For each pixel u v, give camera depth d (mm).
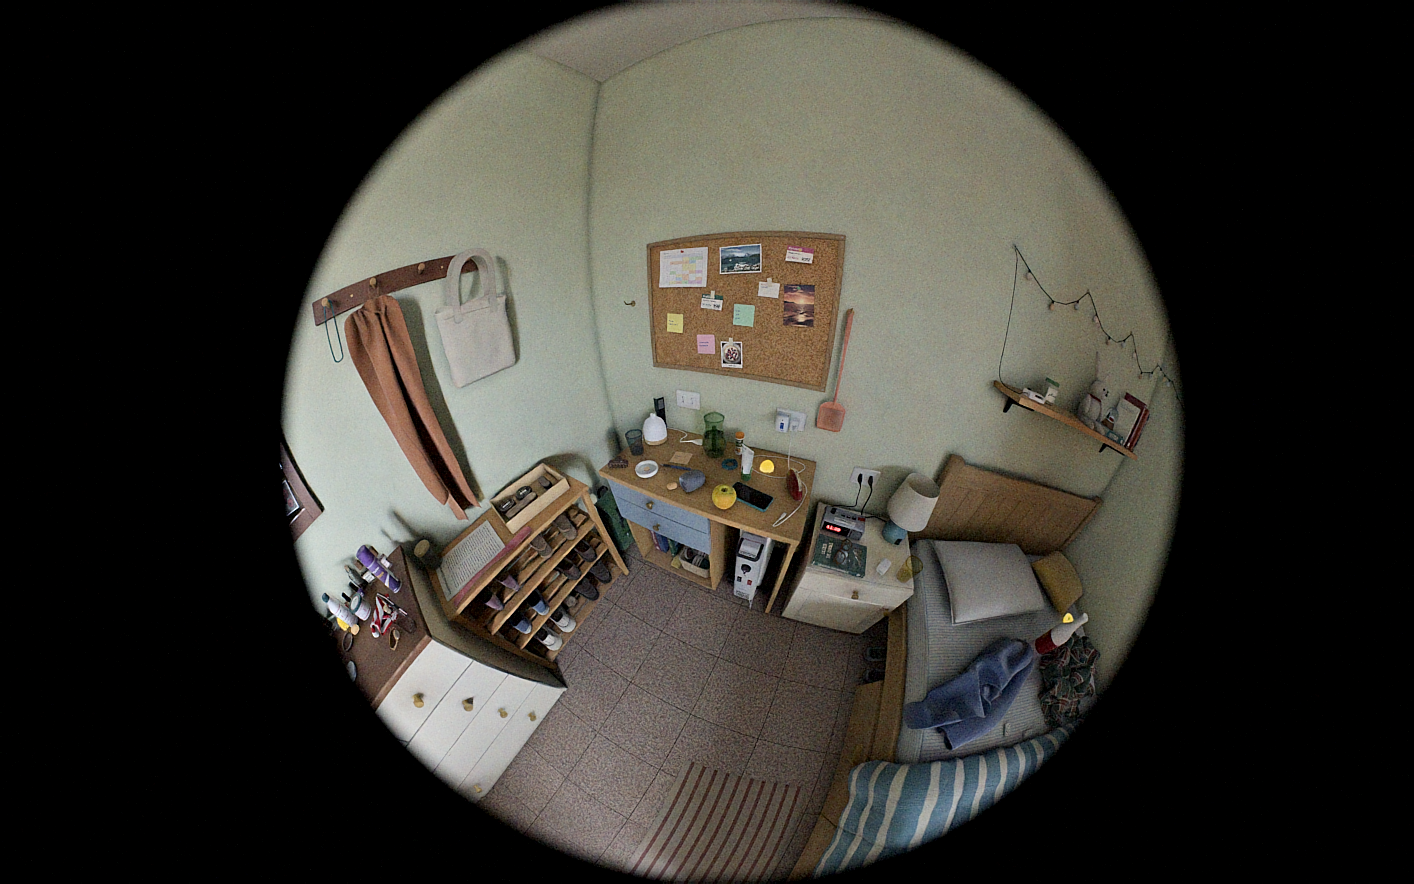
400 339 272
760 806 276
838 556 815
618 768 377
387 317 211
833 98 288
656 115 451
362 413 214
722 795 326
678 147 534
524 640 591
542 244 659
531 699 435
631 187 667
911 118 242
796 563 1274
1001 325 478
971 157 234
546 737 397
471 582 435
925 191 386
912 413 760
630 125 489
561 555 804
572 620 883
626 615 1045
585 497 899
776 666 863
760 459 1017
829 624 967
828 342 754
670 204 678
